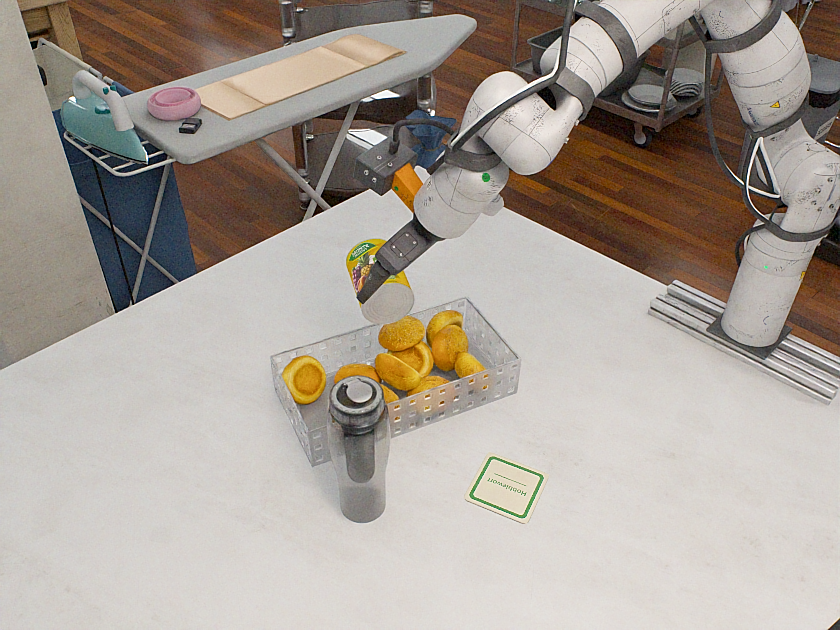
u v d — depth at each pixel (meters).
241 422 1.149
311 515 1.022
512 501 1.039
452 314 1.230
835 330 2.576
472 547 0.986
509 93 0.746
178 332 1.306
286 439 1.124
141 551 0.977
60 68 2.576
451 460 1.096
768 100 0.943
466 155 0.798
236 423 1.147
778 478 1.077
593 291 1.405
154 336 1.297
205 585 0.941
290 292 1.394
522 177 3.355
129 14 4.941
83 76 1.665
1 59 1.358
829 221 1.103
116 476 1.069
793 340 1.260
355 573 0.956
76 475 1.070
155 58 4.371
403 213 1.605
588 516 1.025
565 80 0.745
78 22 4.817
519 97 0.737
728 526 1.014
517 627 0.903
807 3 5.239
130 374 1.226
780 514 1.030
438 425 1.148
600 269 1.458
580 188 3.286
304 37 2.794
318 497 1.044
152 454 1.100
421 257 1.483
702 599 0.933
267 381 1.217
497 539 0.996
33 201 1.519
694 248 2.944
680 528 1.011
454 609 0.920
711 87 3.734
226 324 1.323
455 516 1.023
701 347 1.289
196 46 4.520
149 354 1.263
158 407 1.171
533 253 1.497
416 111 2.600
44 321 1.660
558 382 1.221
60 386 1.204
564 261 1.477
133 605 0.920
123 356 1.258
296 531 1.002
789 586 0.948
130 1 5.140
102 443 1.115
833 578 0.957
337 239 1.528
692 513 1.030
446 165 0.838
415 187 0.919
